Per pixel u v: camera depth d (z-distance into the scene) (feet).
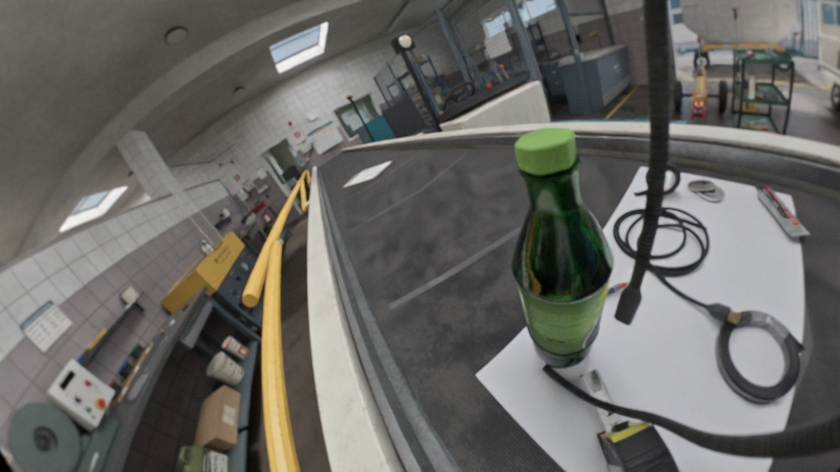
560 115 11.499
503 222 1.349
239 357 4.560
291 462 0.463
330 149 18.923
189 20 4.145
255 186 16.463
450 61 21.850
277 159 25.985
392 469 0.410
